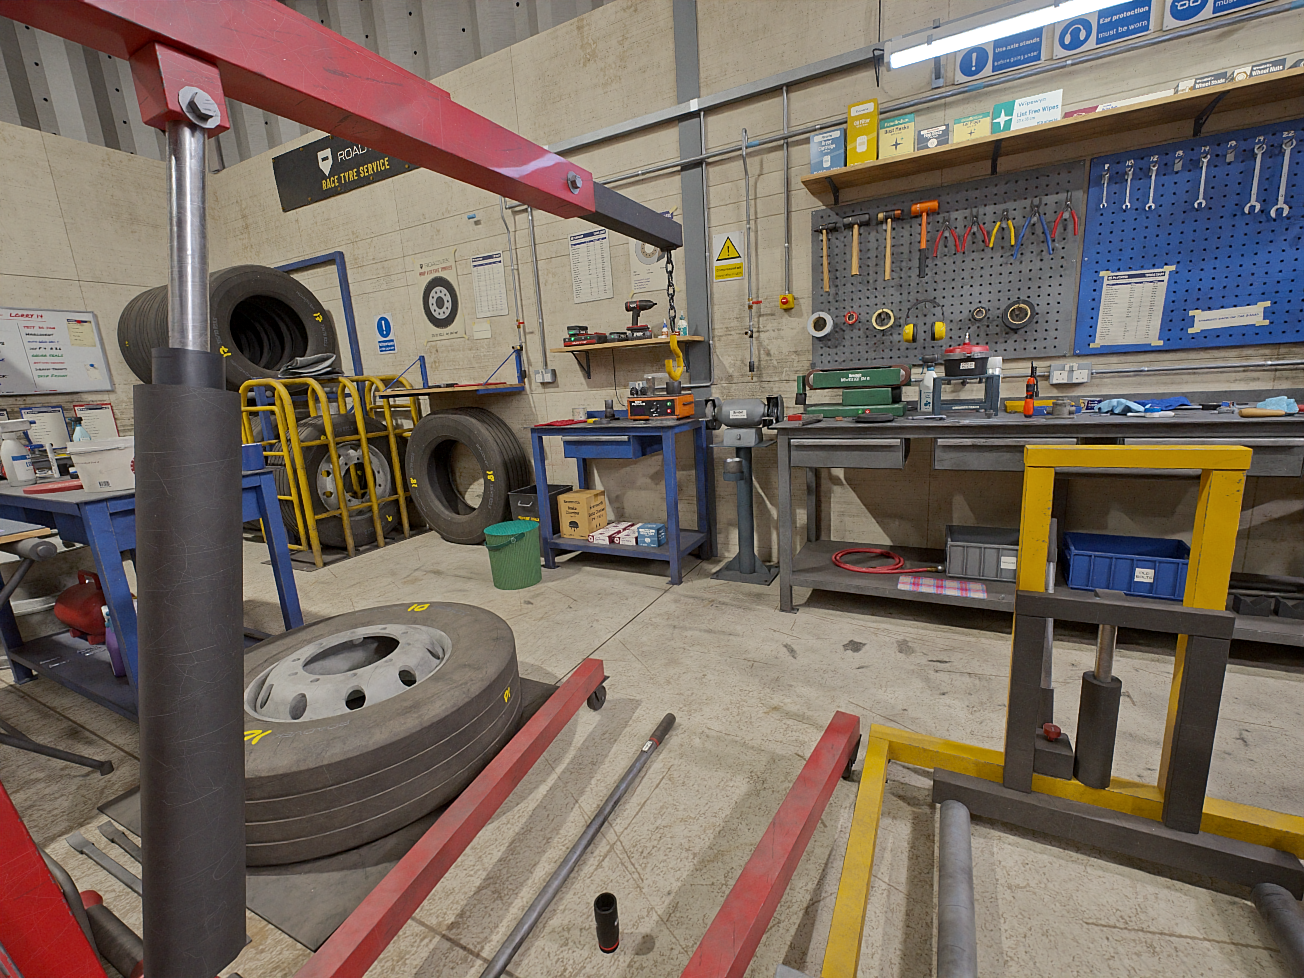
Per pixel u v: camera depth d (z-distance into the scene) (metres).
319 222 4.574
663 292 3.321
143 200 4.658
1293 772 1.494
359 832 1.392
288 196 4.659
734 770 1.634
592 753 1.747
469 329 4.074
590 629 2.614
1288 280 2.122
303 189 4.557
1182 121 2.180
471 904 1.263
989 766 1.381
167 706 0.500
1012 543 2.603
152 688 0.499
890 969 1.073
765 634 2.456
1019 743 1.310
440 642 1.976
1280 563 2.320
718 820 1.455
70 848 1.499
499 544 3.097
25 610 2.580
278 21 0.550
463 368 4.181
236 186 4.973
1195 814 1.179
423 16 3.733
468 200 3.837
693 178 3.086
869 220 2.725
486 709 1.635
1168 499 2.443
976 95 2.455
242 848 0.557
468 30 3.694
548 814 1.512
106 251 4.466
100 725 2.075
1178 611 1.119
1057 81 2.324
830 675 2.100
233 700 0.537
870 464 2.345
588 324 3.604
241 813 0.554
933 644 2.279
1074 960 1.069
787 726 1.818
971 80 2.454
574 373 3.733
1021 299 2.467
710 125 2.999
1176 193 2.213
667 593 2.985
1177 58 2.151
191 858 0.513
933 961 1.083
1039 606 1.230
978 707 1.854
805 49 2.719
